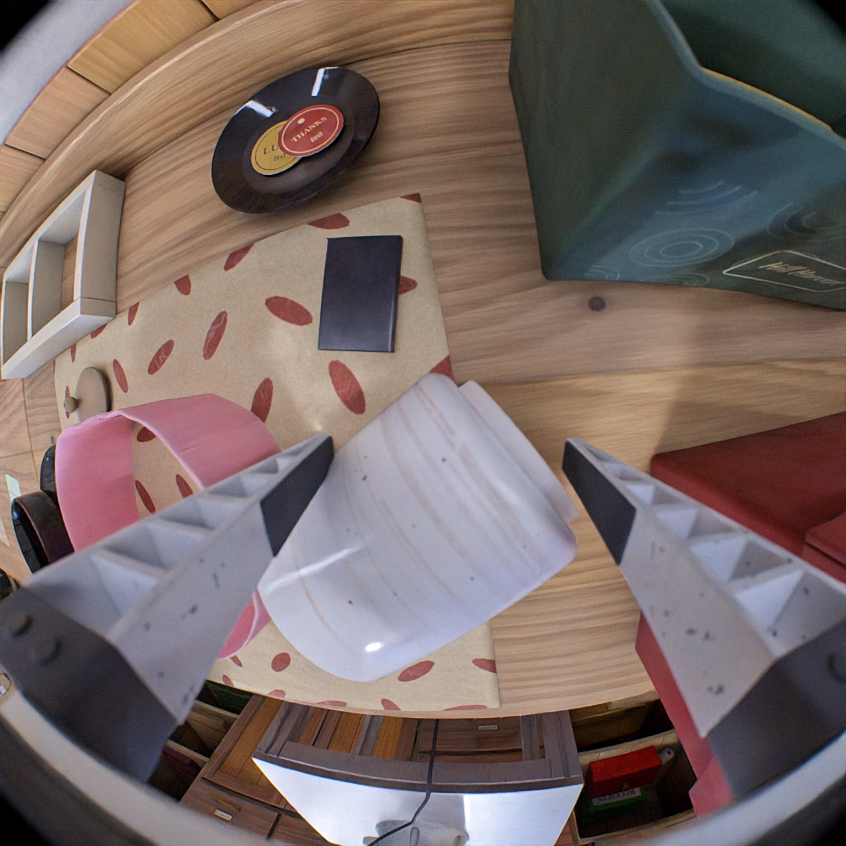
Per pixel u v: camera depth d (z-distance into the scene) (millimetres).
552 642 167
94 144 109
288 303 155
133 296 166
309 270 152
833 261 60
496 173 136
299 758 334
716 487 96
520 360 148
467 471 79
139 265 163
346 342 149
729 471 103
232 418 149
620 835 417
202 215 154
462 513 79
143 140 132
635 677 166
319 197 146
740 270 95
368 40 114
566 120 71
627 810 672
